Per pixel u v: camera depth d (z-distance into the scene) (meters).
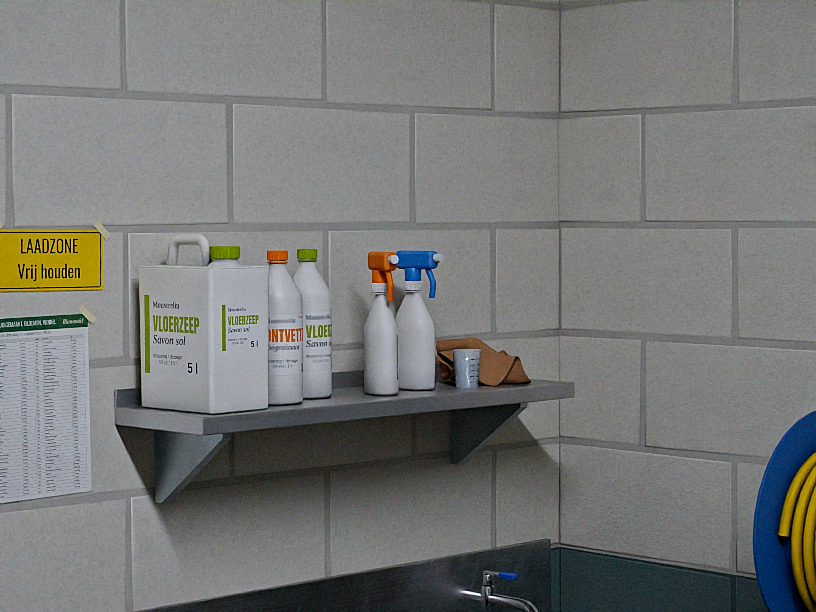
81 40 3.189
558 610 4.057
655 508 3.863
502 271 3.907
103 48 3.219
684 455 3.808
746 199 3.677
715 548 3.759
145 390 3.230
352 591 3.622
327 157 3.572
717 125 3.721
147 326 3.216
